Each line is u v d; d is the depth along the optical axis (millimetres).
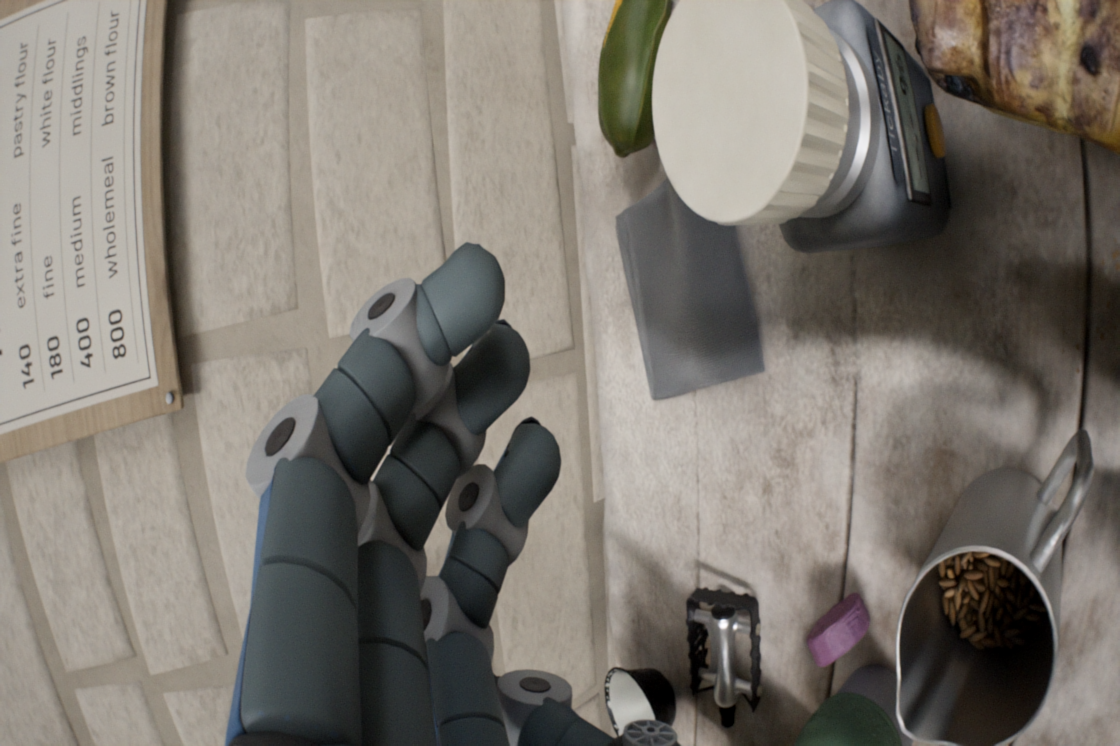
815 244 183
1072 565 152
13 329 216
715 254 351
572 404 557
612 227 490
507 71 481
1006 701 142
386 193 424
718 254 350
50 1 198
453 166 460
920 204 166
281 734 59
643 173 437
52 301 240
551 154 518
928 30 115
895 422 259
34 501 244
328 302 404
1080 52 67
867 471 281
